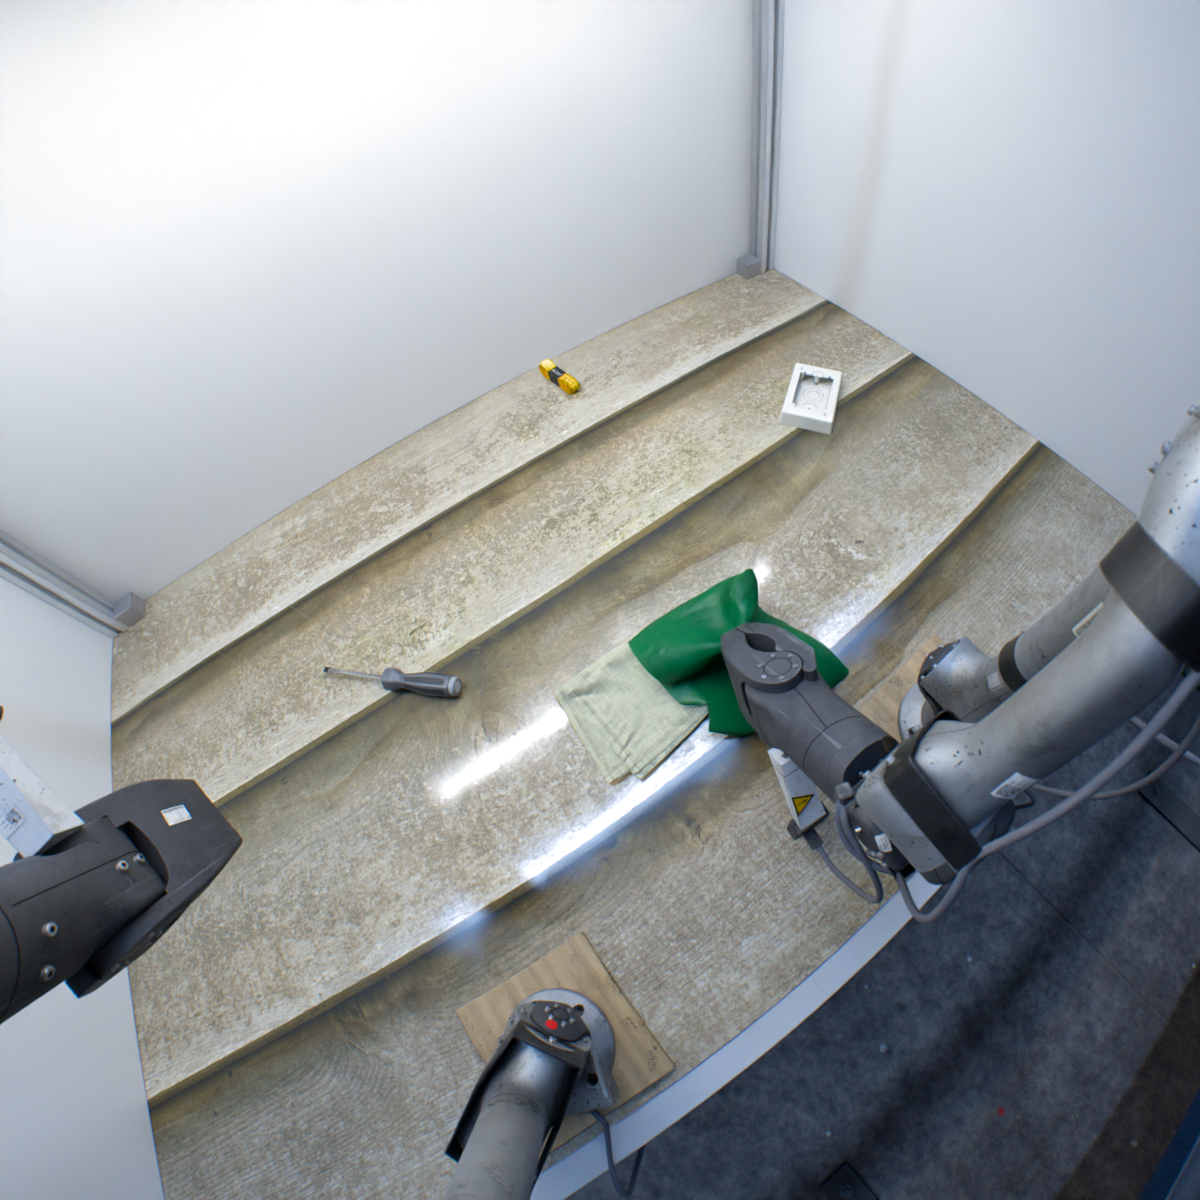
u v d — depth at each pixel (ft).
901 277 2.809
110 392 1.574
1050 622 0.972
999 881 2.951
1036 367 2.367
